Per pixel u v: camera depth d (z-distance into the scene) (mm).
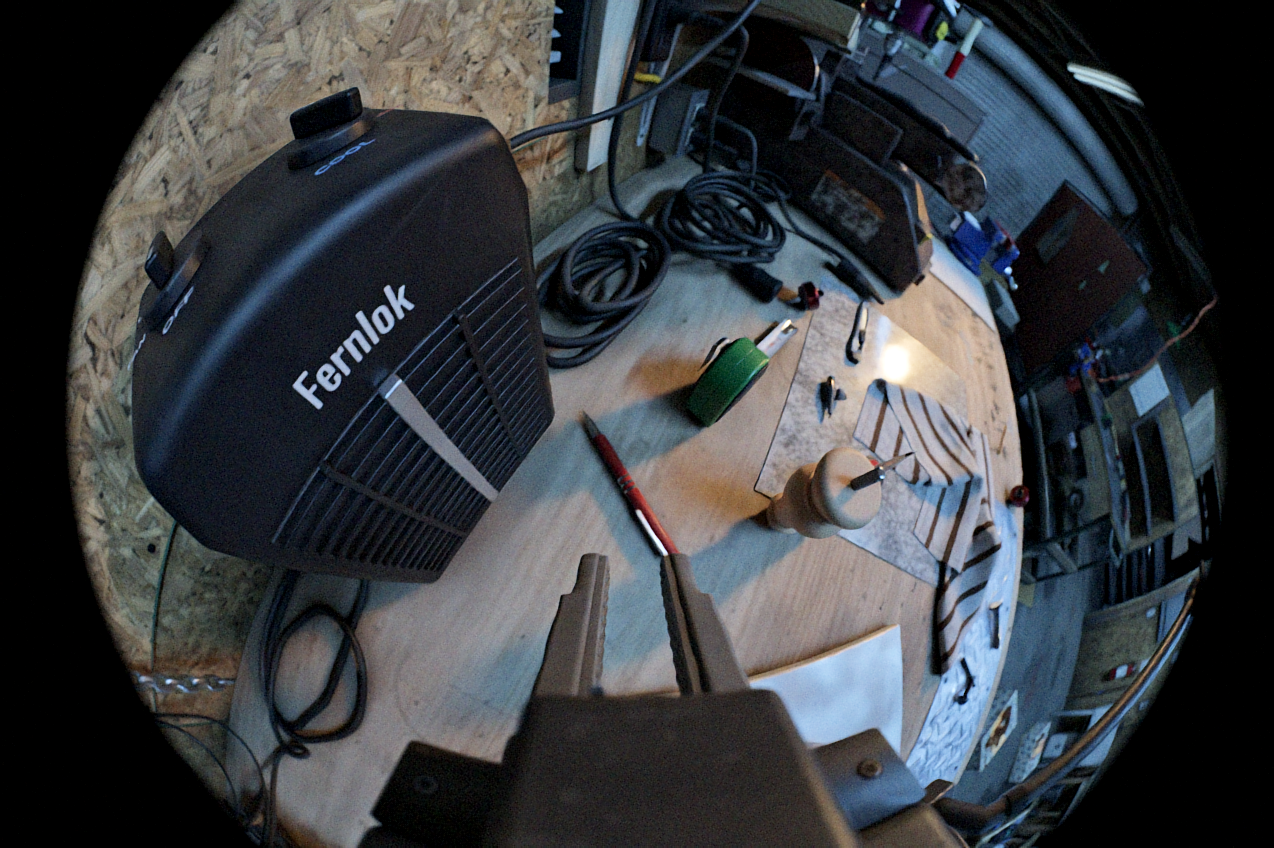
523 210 106
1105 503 517
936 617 253
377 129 64
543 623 215
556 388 294
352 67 73
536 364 186
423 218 71
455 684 180
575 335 321
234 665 101
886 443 330
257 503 53
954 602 257
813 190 470
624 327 313
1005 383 462
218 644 89
